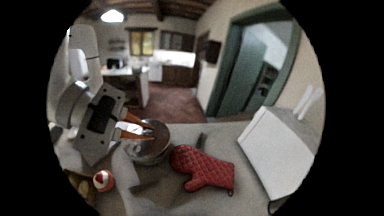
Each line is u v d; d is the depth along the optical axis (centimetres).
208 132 49.5
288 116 26.7
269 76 197.5
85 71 187.7
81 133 7.0
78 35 10.6
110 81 144.8
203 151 38.3
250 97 224.9
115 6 142.0
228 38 115.8
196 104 254.2
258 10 51.7
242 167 31.7
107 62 128.9
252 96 217.7
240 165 32.6
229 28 108.0
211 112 203.1
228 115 228.0
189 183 23.9
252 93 217.7
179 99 265.3
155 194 20.6
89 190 12.4
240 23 95.4
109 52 289.2
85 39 13.1
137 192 19.7
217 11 134.8
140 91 169.3
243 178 27.2
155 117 179.3
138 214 13.7
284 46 164.6
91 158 22.1
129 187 20.2
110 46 276.9
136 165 27.7
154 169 28.1
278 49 171.2
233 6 87.5
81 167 17.9
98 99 10.6
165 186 23.6
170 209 17.3
